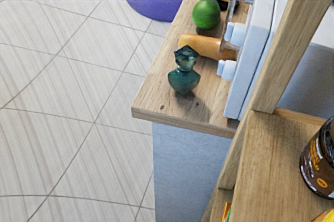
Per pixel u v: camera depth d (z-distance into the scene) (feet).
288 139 1.310
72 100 4.795
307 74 1.626
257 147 1.239
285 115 1.459
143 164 4.545
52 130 4.445
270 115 1.357
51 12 5.690
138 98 1.958
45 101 4.667
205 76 2.231
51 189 4.023
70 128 4.532
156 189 3.011
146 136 4.817
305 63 1.562
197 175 2.666
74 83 4.976
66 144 4.384
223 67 1.888
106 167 4.358
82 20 5.793
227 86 2.238
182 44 2.199
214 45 2.228
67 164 4.235
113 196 4.164
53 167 4.171
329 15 1.645
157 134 2.150
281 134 1.314
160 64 2.172
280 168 1.215
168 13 6.249
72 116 4.645
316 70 1.597
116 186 4.250
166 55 2.237
